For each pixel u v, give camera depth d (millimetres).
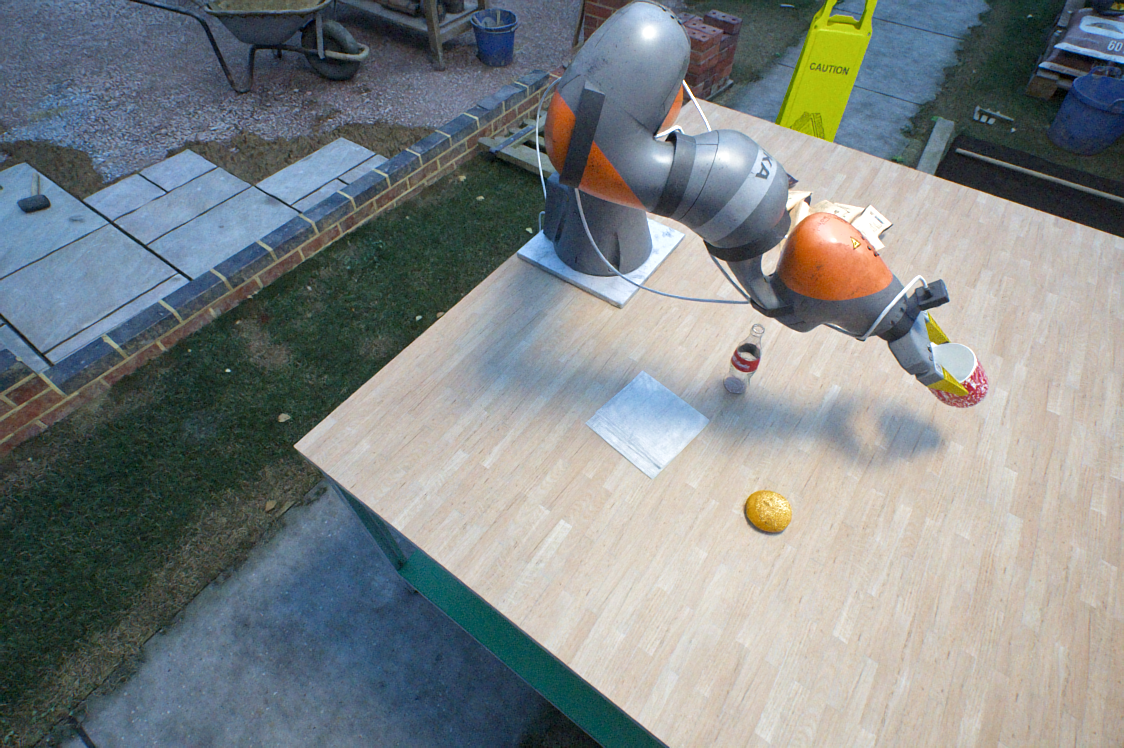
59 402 1993
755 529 945
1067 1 4323
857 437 1057
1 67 3834
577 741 1500
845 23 2496
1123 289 1307
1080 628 853
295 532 1847
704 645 835
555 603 870
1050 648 835
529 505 968
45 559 1739
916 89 3742
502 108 3215
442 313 2420
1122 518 962
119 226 2732
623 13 644
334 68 3681
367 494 979
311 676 1590
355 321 2386
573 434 1056
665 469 1013
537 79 3368
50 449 1950
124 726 1514
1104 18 3517
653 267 1318
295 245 2498
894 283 798
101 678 1586
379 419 1074
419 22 3765
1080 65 3519
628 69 637
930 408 1098
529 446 1040
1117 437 1061
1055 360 1175
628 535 937
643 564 908
